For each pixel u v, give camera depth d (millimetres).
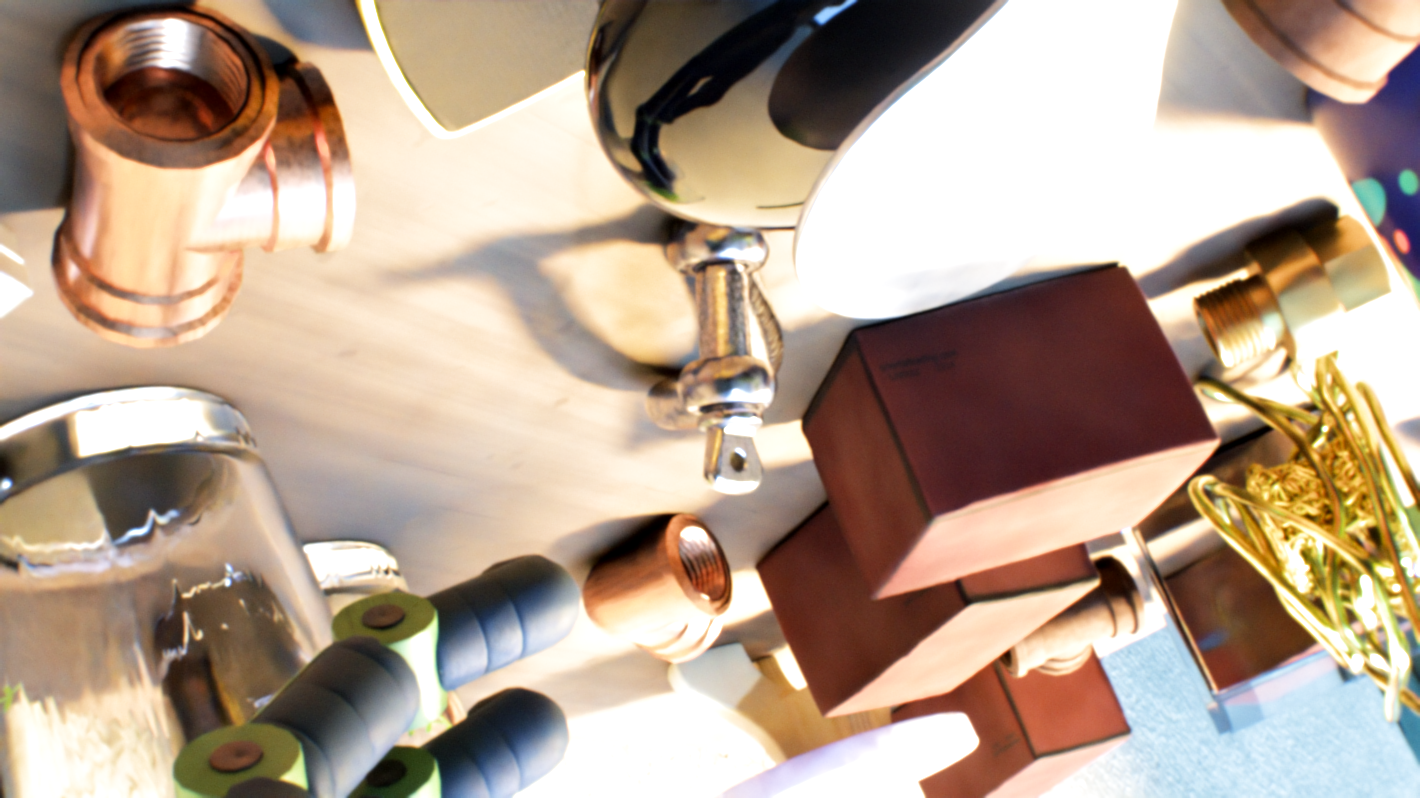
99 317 333
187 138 297
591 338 461
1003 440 501
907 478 496
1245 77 461
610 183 402
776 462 573
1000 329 515
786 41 228
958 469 495
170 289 328
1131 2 231
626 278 441
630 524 575
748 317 421
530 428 493
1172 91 454
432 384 453
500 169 383
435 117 327
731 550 626
